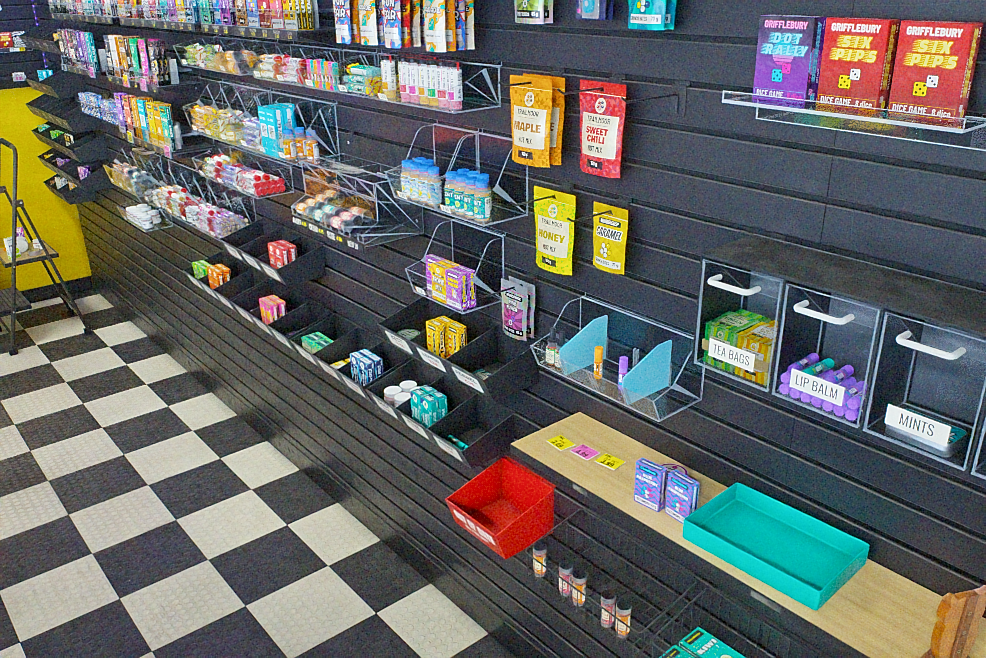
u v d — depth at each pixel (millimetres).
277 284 3018
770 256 1295
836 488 1417
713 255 1303
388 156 2210
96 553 2877
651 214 1572
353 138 2324
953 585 1296
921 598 1311
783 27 1201
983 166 1101
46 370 4236
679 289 1589
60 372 4212
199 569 2794
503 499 2233
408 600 2643
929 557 1334
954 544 1277
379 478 2804
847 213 1268
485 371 2021
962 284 1179
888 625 1259
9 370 4243
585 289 1769
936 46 1050
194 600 2654
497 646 2456
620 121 1517
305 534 2963
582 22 1574
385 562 2816
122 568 2802
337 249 2625
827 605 1302
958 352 1025
